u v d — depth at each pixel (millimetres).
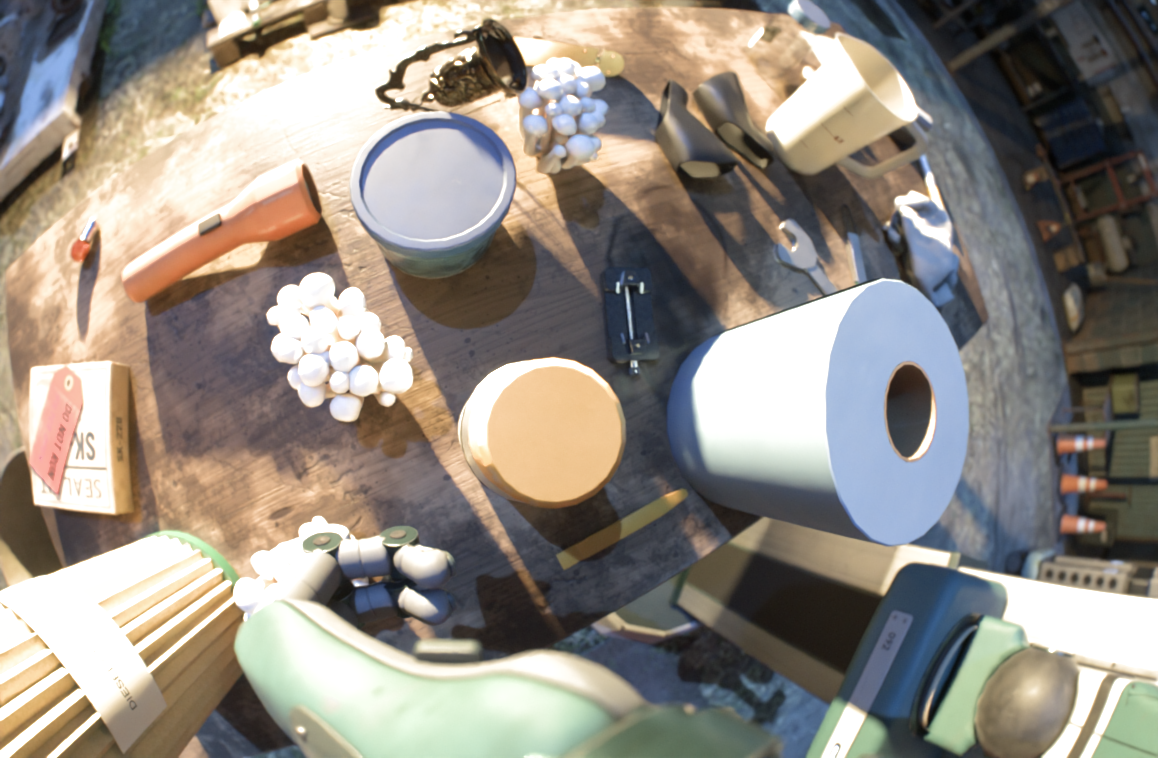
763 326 313
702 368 361
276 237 305
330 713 67
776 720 1368
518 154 385
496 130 381
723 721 53
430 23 1232
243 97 1056
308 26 1092
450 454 354
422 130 285
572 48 380
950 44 2396
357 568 145
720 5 1574
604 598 375
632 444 391
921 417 256
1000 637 262
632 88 422
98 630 128
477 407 178
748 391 286
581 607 370
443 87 306
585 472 166
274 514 314
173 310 299
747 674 1344
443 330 359
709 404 331
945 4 2147
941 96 2089
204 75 1014
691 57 448
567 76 309
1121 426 1478
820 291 459
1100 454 2369
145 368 289
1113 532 2177
